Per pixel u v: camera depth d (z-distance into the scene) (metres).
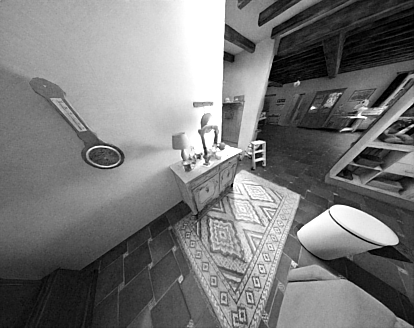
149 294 0.961
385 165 1.470
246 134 2.951
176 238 1.364
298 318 0.583
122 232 1.266
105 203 0.993
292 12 1.319
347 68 3.811
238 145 3.362
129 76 0.743
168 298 0.932
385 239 0.698
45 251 0.836
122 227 1.236
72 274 0.914
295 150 3.499
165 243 1.322
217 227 1.445
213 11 0.932
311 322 0.506
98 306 0.921
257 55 1.996
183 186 1.225
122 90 0.748
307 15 1.290
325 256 1.026
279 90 6.517
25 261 0.780
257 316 0.818
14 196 0.624
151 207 1.418
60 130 0.637
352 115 4.615
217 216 1.591
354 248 0.811
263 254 1.150
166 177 1.375
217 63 1.179
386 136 1.419
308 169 2.493
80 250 1.018
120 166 0.947
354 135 4.381
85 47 0.577
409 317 0.770
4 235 0.661
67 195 0.784
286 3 1.100
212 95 1.323
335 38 1.587
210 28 0.974
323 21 1.445
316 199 1.733
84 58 0.589
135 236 1.425
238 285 0.966
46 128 0.601
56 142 0.646
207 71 1.137
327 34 1.469
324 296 0.519
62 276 0.846
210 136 1.637
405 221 1.341
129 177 1.044
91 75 0.630
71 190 0.788
